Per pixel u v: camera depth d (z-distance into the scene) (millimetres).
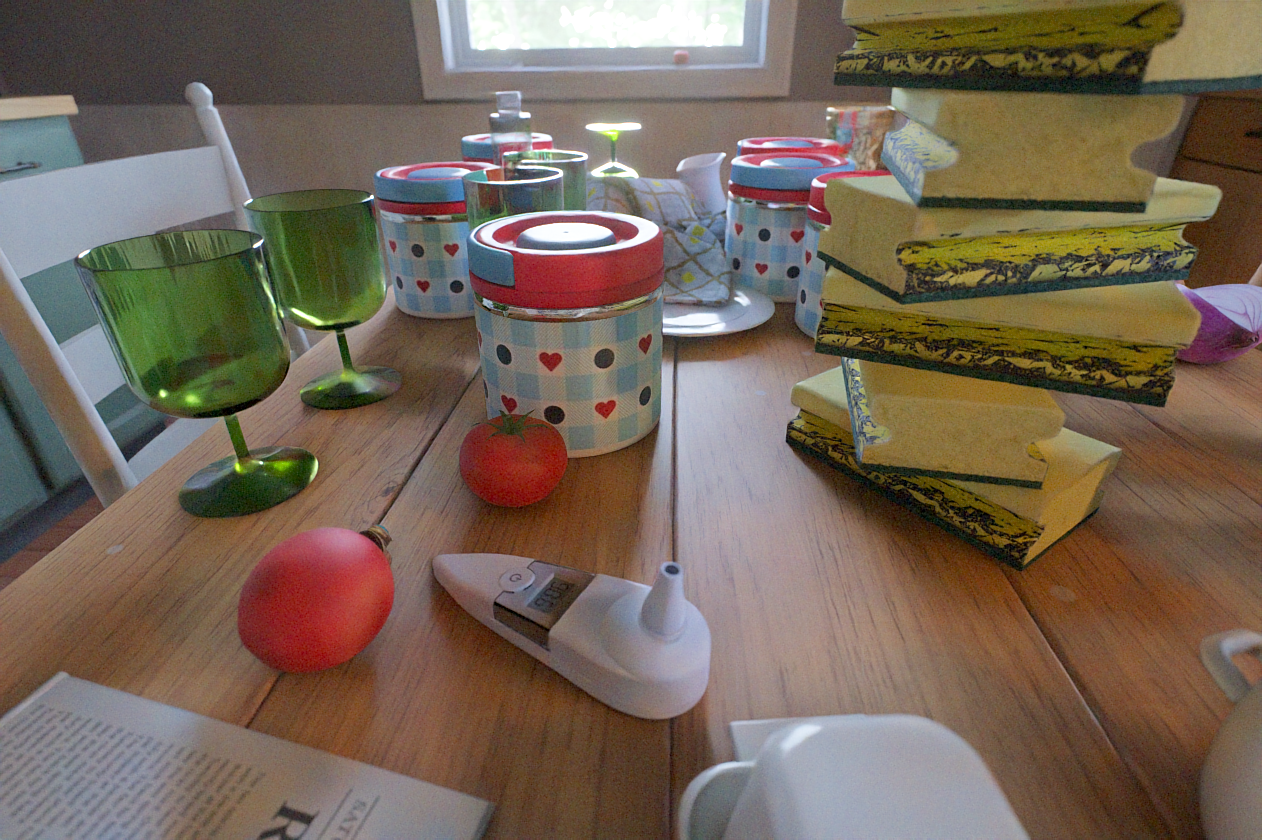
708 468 398
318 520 357
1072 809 217
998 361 308
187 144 2033
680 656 240
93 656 278
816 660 271
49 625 293
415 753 237
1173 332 274
